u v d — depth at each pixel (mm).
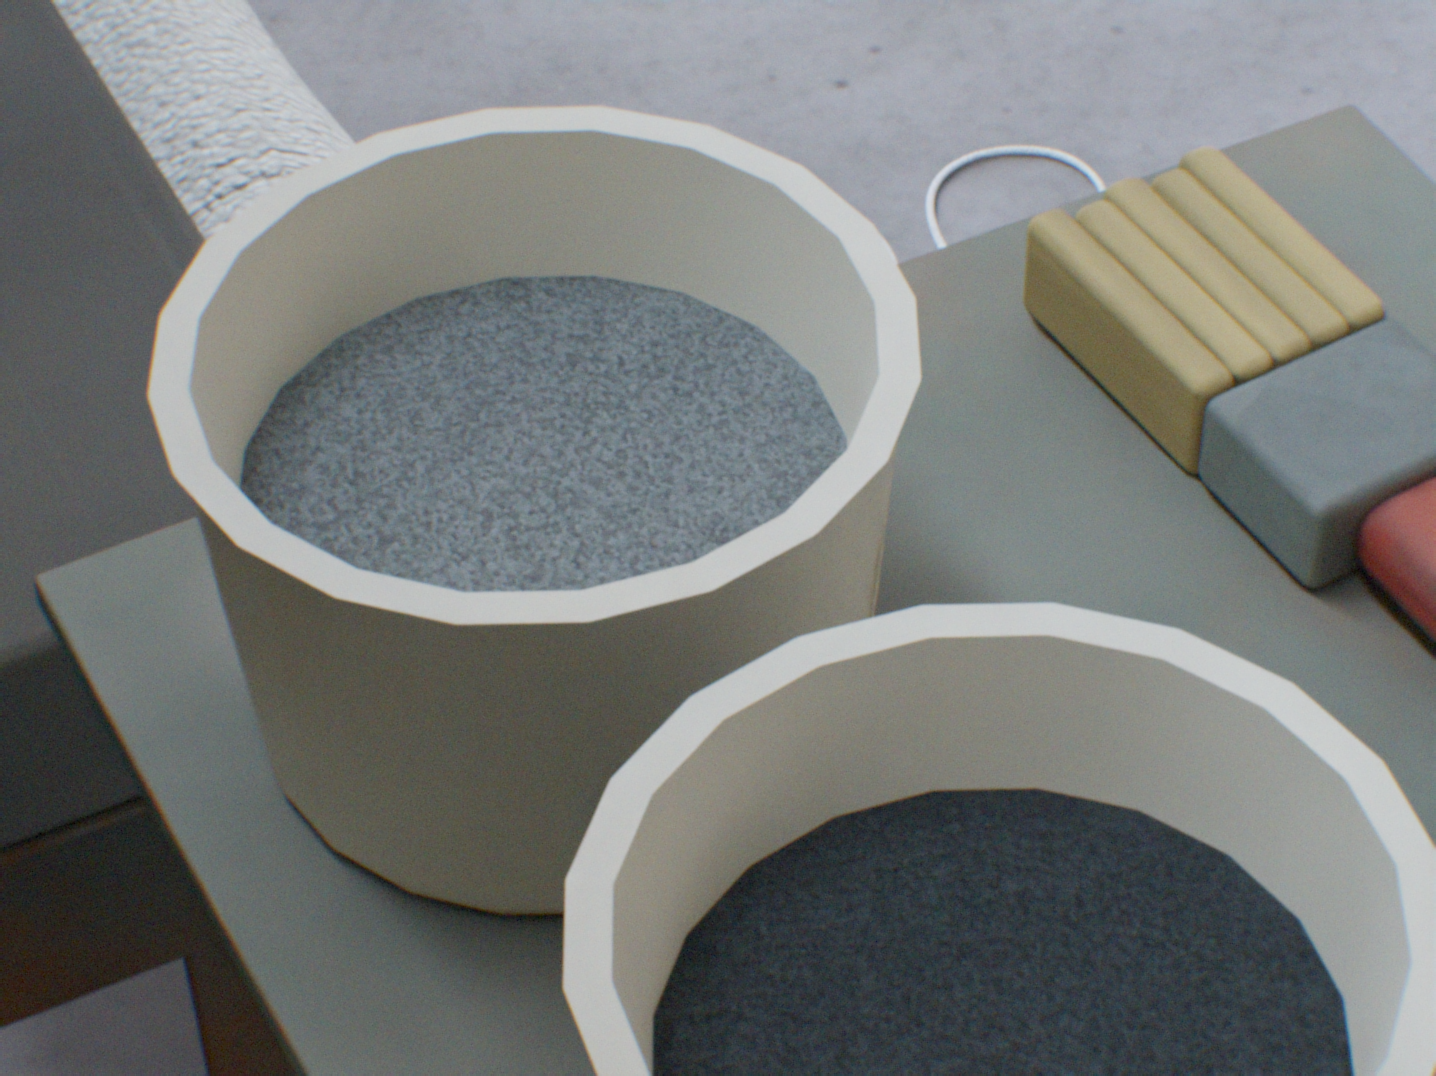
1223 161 546
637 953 404
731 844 420
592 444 472
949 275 557
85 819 578
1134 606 508
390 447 473
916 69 2066
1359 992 403
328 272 484
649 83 2061
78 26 758
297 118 726
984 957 413
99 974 600
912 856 425
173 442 444
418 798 455
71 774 568
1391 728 492
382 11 2113
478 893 467
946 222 1973
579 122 486
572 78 2066
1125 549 516
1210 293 528
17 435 582
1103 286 528
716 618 433
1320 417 510
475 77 2068
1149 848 425
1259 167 574
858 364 468
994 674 423
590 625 426
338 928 471
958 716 426
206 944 608
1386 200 568
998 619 421
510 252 495
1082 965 412
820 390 481
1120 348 528
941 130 2028
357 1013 461
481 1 2118
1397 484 503
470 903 469
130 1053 1592
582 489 466
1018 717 426
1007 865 424
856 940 416
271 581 437
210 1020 621
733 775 416
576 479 468
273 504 468
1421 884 393
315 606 434
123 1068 1586
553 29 2098
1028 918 417
